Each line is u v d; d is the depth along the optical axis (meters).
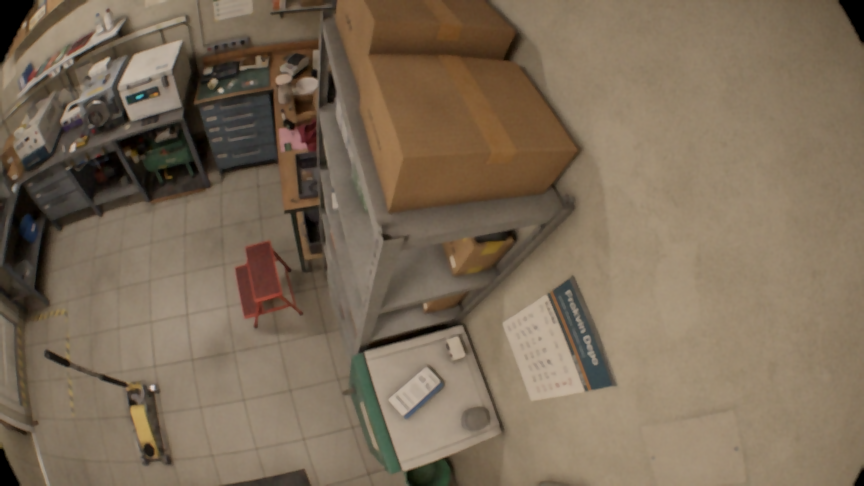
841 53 0.104
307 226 2.458
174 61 1.544
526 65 0.718
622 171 0.557
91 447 1.296
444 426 1.129
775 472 0.270
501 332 1.083
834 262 0.215
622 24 0.454
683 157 0.434
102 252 1.973
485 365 1.233
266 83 2.066
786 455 0.258
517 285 0.953
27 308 1.415
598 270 0.662
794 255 0.282
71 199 1.706
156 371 1.793
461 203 0.631
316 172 1.832
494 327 1.120
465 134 0.515
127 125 1.613
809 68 0.182
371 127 0.598
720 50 0.312
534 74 0.703
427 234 0.583
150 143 2.051
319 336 2.263
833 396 0.194
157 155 2.084
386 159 0.539
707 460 0.420
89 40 1.109
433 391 1.154
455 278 0.970
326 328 2.301
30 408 1.049
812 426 0.222
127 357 1.745
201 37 1.824
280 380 2.056
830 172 0.203
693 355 0.466
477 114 0.546
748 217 0.348
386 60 0.562
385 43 0.574
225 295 2.193
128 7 1.219
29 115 0.953
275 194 2.656
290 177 1.780
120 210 2.173
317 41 2.326
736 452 0.362
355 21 0.633
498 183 0.601
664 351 0.526
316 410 2.035
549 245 0.795
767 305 0.330
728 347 0.399
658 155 0.478
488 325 1.157
